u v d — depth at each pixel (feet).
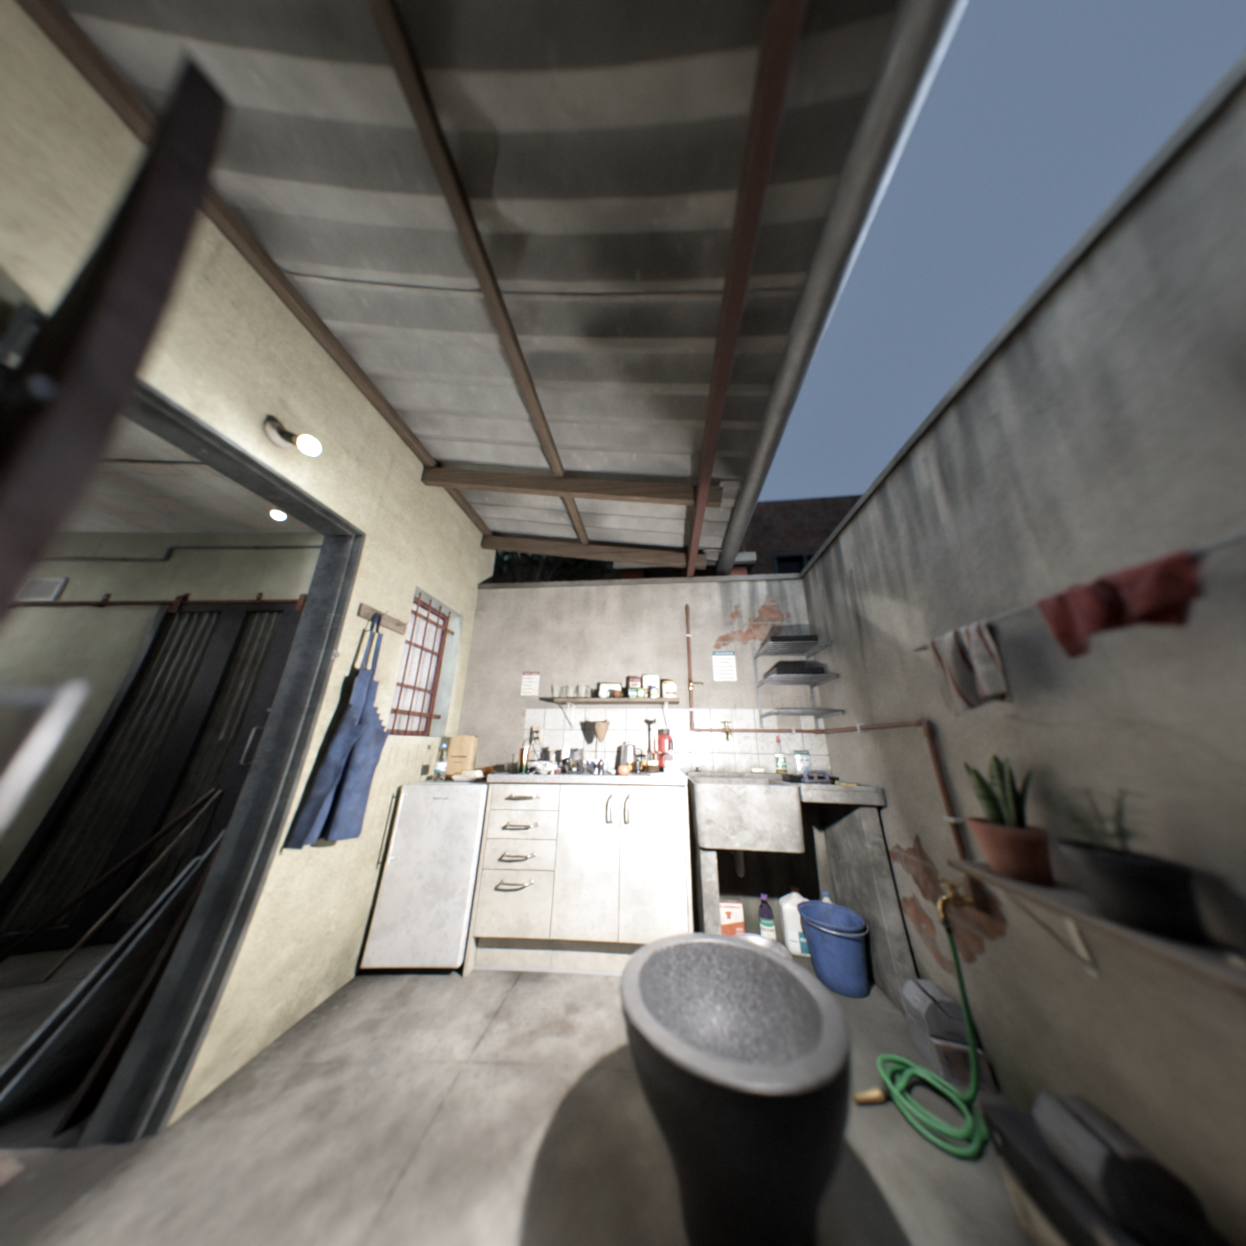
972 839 4.437
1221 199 2.880
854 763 6.844
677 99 3.373
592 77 3.308
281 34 3.562
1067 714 3.437
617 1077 4.235
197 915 4.693
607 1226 3.167
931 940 5.225
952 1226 3.381
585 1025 4.910
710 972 4.181
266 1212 3.453
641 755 7.724
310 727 5.247
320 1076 4.475
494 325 5.082
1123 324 3.202
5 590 1.470
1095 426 3.284
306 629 5.720
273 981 4.955
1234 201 2.831
